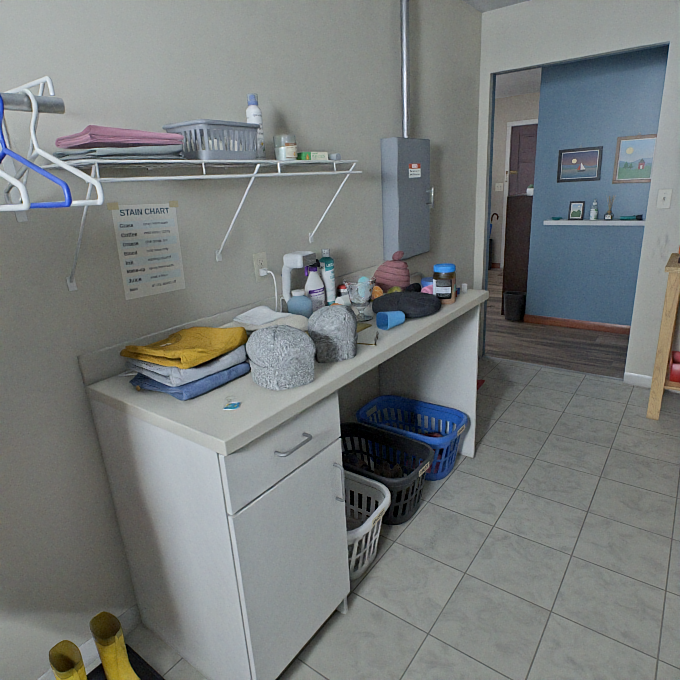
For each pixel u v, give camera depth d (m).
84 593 1.491
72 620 1.472
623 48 2.800
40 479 1.338
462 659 1.481
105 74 1.325
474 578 1.775
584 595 1.678
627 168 3.906
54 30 1.212
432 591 1.730
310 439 1.265
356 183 2.330
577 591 1.696
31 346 1.271
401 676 1.440
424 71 2.697
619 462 2.421
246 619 1.217
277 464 1.225
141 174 1.449
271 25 1.770
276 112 1.850
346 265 2.359
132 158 1.176
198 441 1.102
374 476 1.962
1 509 1.269
